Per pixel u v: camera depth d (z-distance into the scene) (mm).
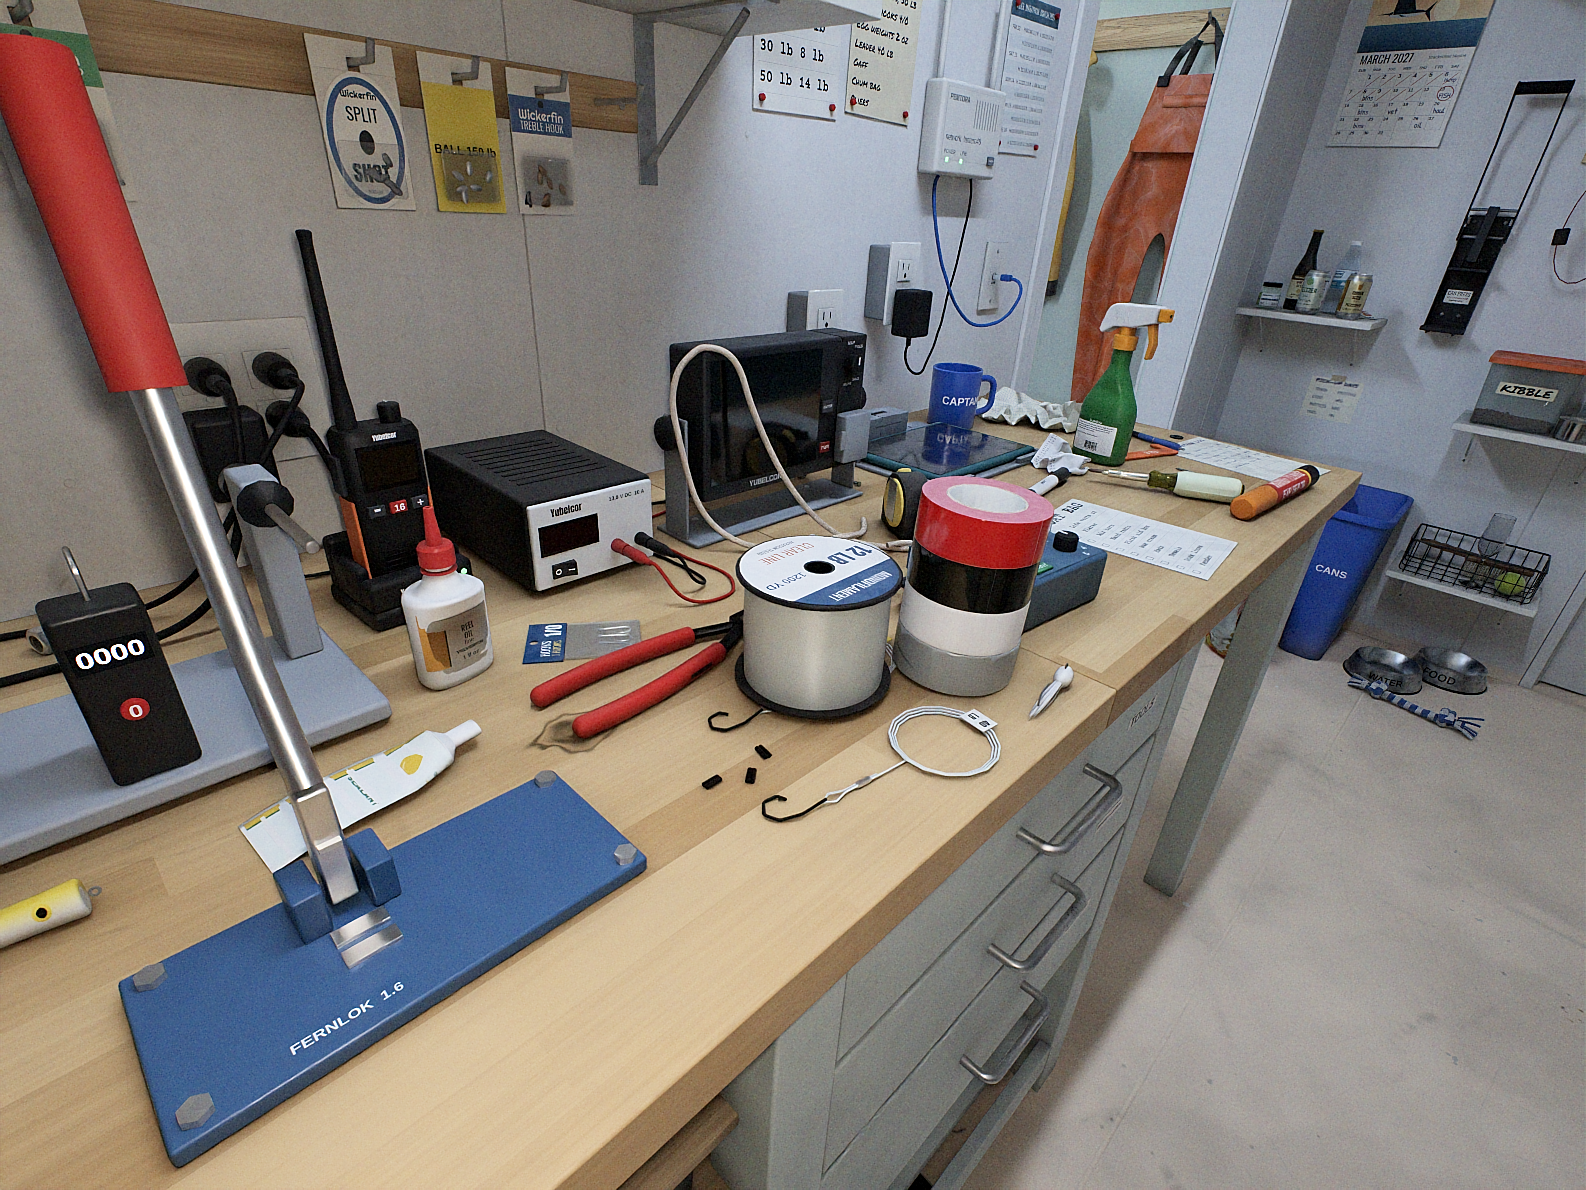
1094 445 1144
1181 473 1027
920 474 844
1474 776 1999
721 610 683
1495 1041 1340
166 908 380
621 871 404
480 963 354
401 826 436
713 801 469
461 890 387
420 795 459
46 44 265
